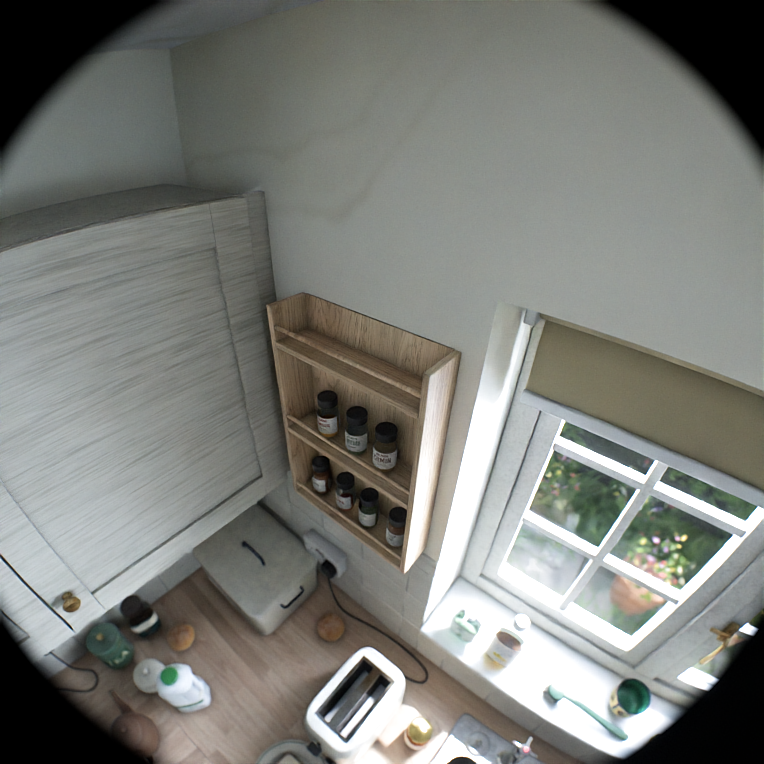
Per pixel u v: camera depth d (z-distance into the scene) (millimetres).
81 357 526
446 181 461
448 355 547
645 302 382
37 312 457
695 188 310
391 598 1070
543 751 895
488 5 338
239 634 1150
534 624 1029
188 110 707
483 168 426
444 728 958
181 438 722
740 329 334
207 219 590
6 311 426
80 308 500
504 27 342
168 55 667
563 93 342
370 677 914
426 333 585
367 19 420
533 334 678
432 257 521
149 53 638
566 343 594
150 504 718
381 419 740
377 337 648
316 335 731
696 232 326
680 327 370
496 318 511
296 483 934
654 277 366
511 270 461
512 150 398
